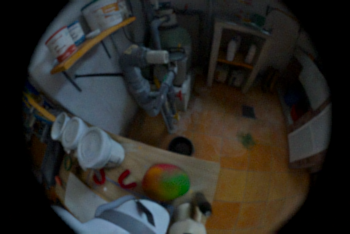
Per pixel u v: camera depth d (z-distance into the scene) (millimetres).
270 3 447
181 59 741
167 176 212
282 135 947
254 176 797
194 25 1088
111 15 343
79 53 267
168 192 195
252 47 842
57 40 169
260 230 437
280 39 755
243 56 1095
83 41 334
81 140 230
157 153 320
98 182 270
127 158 317
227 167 895
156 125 1206
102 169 291
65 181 258
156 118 1255
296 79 983
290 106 1058
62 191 228
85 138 236
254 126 1070
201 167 286
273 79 1203
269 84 1318
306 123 610
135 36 916
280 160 807
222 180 839
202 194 224
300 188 524
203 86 1451
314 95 491
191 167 289
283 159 802
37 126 1438
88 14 258
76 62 451
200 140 1069
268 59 1087
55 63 265
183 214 172
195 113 1239
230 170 875
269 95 1275
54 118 307
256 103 1227
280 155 836
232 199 725
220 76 1384
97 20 319
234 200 715
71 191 227
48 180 211
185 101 1101
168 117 851
